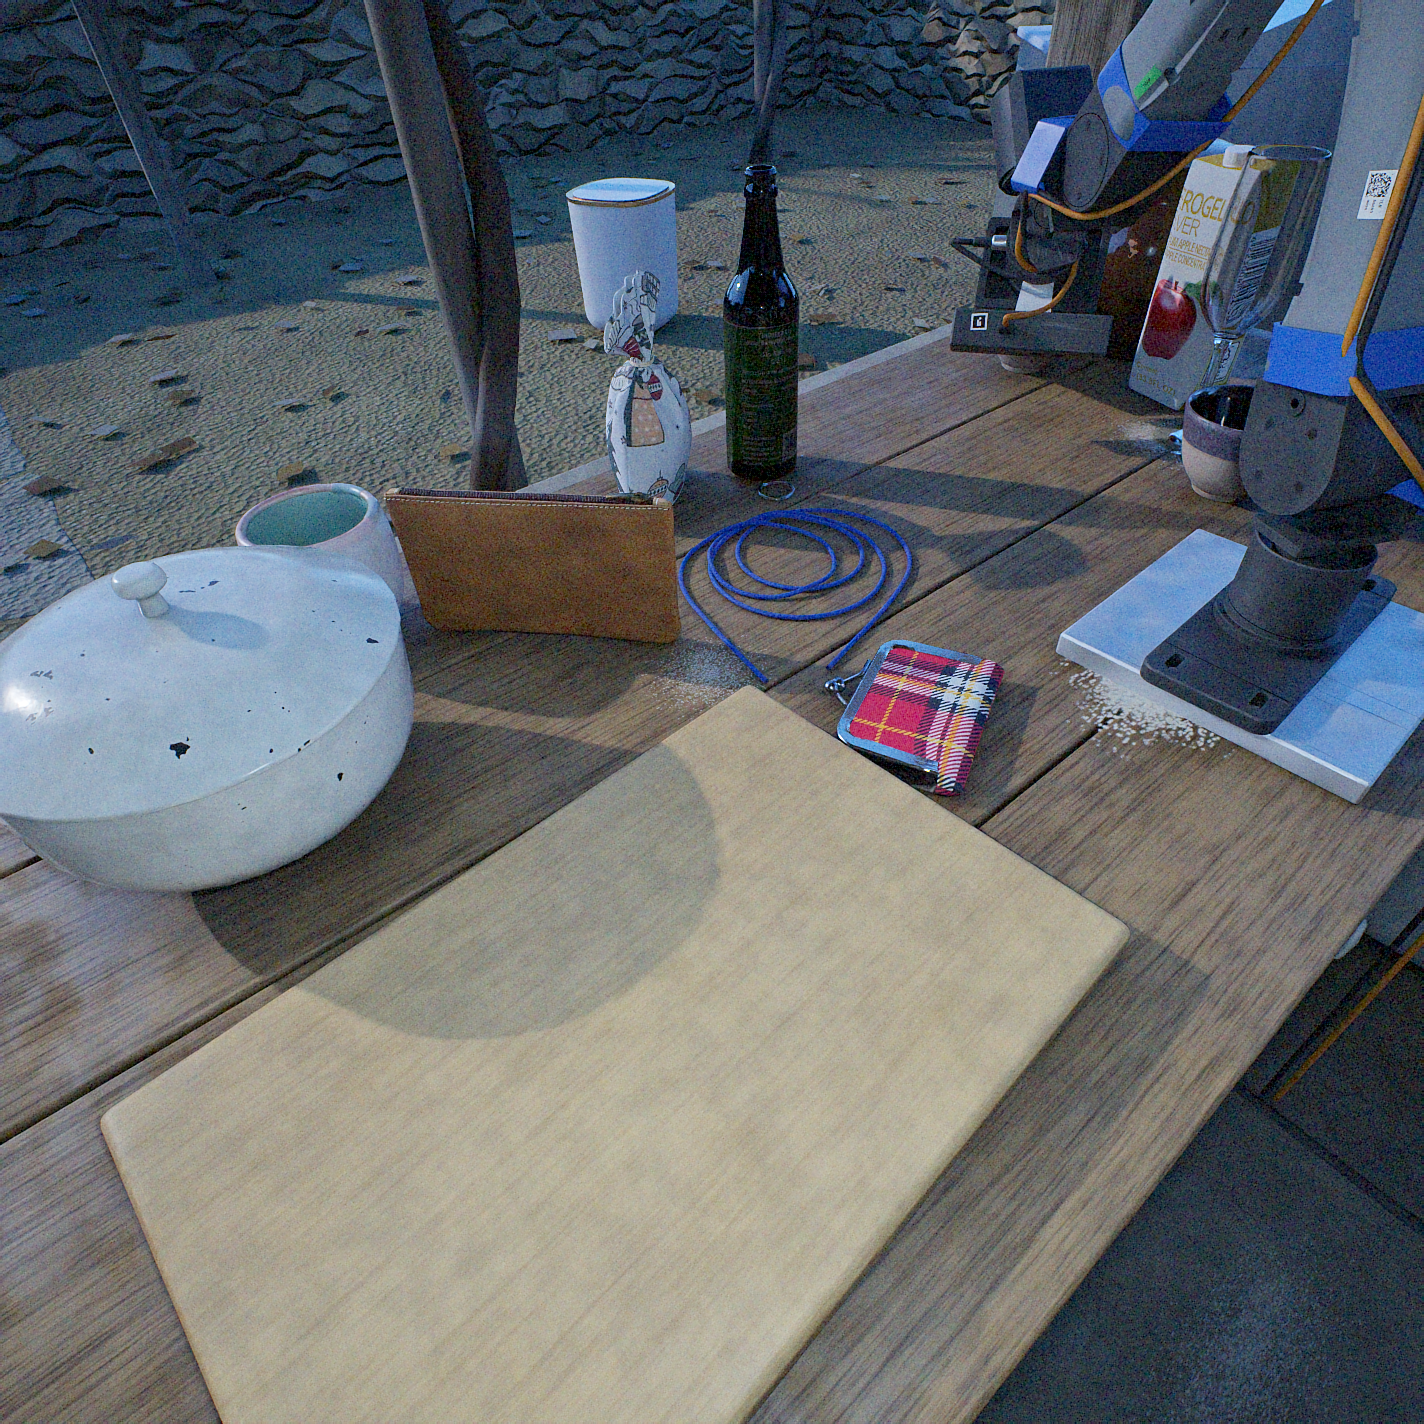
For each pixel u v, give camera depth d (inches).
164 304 143.58
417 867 17.54
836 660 21.72
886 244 154.82
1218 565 23.26
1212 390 26.85
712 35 233.66
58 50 157.75
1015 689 20.87
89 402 114.44
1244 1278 38.07
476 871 16.34
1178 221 28.94
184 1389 11.39
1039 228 25.40
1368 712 18.97
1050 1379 35.71
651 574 21.11
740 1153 12.48
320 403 111.66
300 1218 12.05
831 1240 11.63
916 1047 13.55
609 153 221.52
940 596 23.75
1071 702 20.47
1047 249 25.42
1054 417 31.60
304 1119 13.05
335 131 189.48
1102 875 16.85
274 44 175.49
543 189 194.82
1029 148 24.24
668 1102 13.05
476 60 199.63
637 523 20.20
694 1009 14.14
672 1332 10.94
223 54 171.57
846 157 208.64
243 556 17.08
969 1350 11.42
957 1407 10.99
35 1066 14.72
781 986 14.39
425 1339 10.97
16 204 165.23
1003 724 20.01
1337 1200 40.20
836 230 162.51
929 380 34.41
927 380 34.42
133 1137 12.94
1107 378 33.96
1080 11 42.77
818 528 26.53
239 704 14.31
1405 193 15.28
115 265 161.53
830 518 26.94
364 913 16.77
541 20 205.53
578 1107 13.04
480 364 76.61
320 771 15.04
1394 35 14.69
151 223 178.77
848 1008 14.06
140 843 14.02
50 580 82.76
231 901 17.08
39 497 95.13
